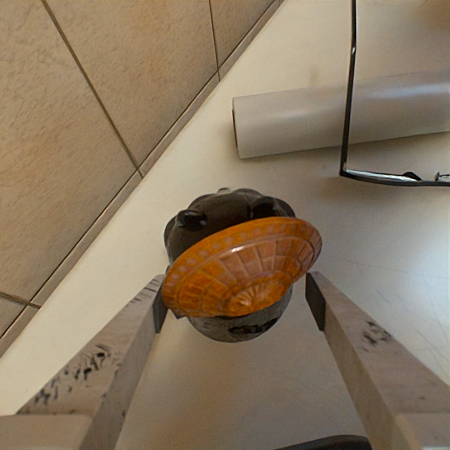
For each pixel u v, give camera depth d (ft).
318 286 0.516
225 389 0.719
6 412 0.738
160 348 0.767
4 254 1.032
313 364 0.724
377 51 1.115
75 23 0.902
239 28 1.665
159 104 1.375
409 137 0.956
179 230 0.563
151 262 0.861
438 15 1.164
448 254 0.801
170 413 0.708
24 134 0.915
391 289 0.778
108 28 1.000
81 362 0.353
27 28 0.802
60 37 0.883
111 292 0.836
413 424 0.252
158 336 0.779
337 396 0.694
